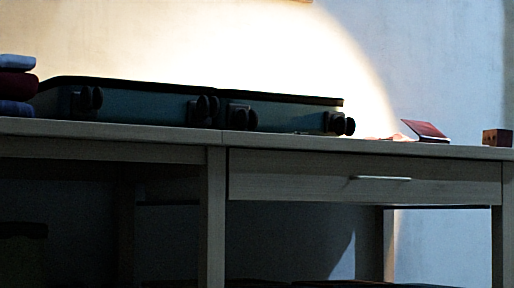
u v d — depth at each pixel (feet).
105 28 8.620
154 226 8.766
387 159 7.736
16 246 6.655
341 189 7.492
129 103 6.881
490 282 10.820
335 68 9.881
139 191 8.708
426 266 10.361
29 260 6.719
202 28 9.119
